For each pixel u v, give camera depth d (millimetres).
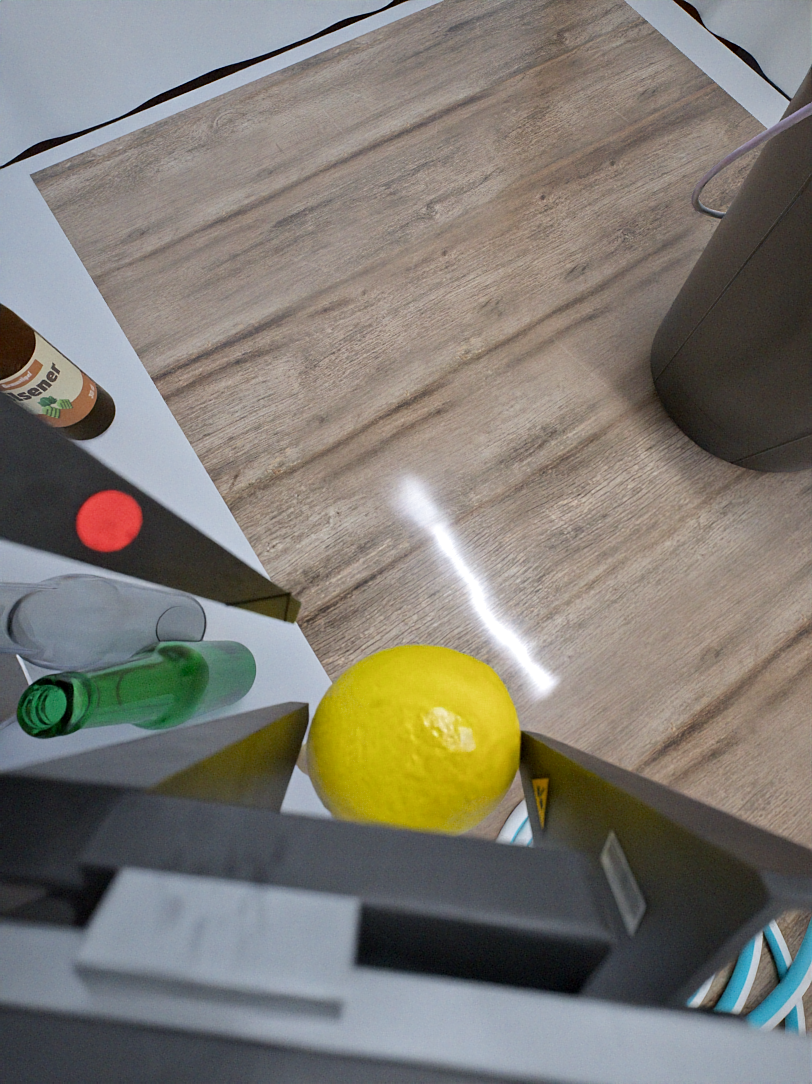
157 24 475
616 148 516
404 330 448
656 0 582
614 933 75
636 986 67
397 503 403
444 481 409
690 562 395
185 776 59
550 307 459
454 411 427
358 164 501
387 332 447
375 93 529
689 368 378
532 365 442
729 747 358
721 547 399
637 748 356
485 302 459
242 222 477
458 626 377
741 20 547
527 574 389
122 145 500
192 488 403
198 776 63
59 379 347
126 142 501
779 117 535
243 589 92
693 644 377
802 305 268
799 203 250
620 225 488
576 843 93
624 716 362
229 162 498
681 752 356
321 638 372
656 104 535
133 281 456
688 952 57
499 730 121
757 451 382
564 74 544
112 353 435
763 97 542
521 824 331
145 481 403
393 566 388
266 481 405
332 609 378
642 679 369
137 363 433
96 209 477
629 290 467
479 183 498
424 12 566
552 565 392
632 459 419
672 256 479
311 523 396
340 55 544
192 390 426
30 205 477
